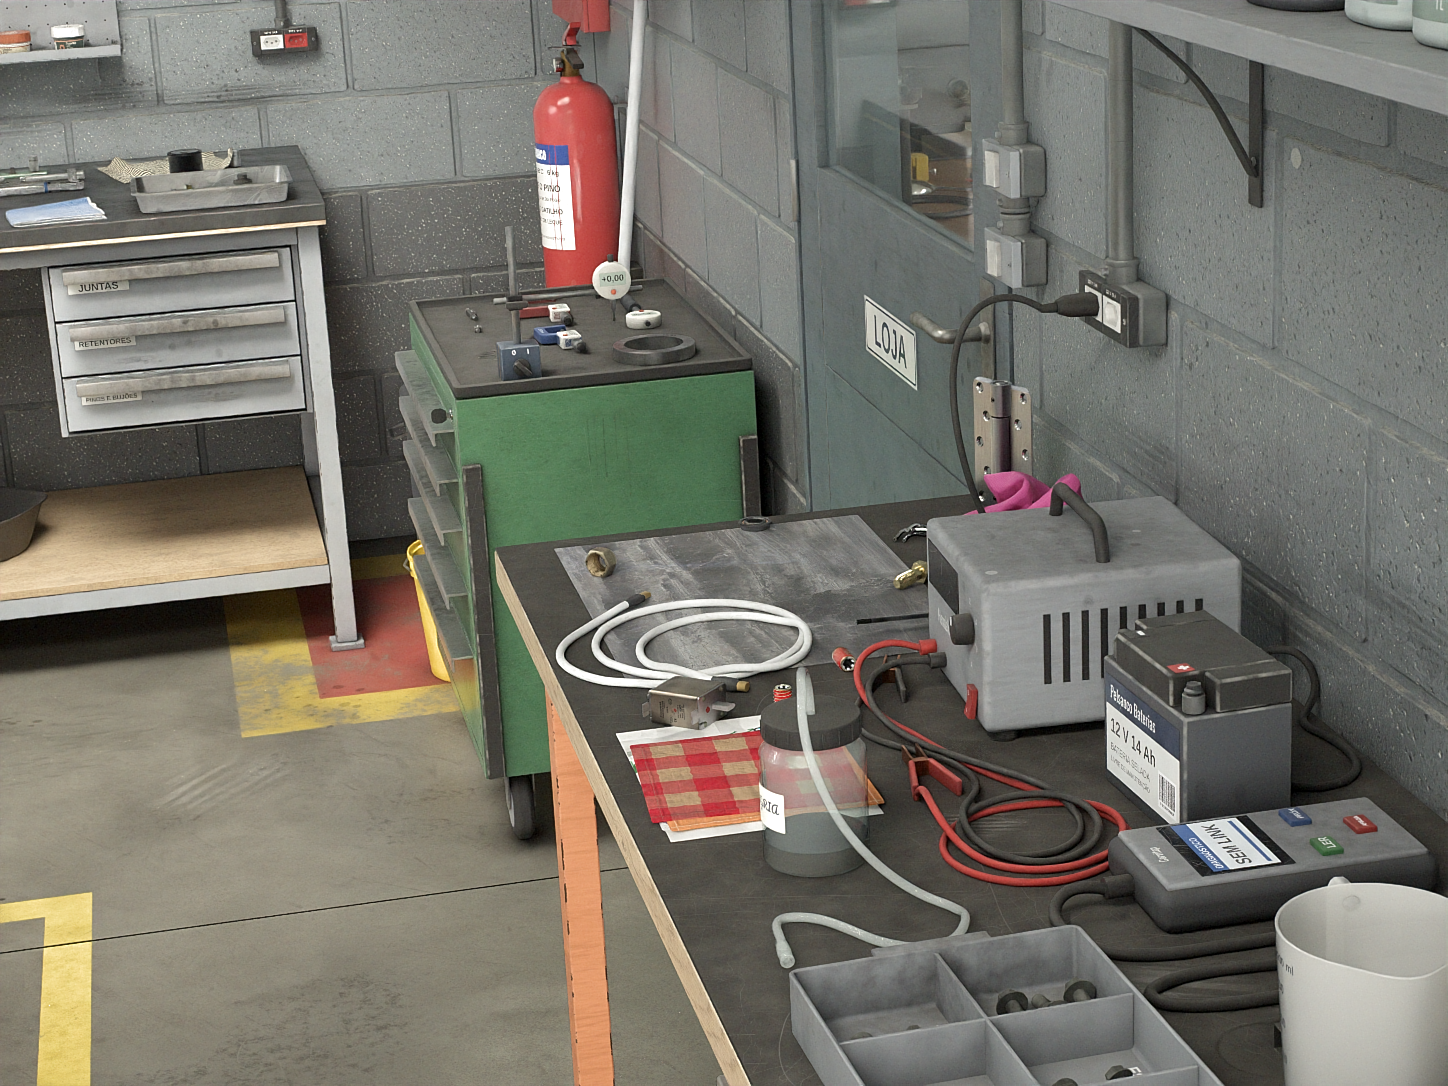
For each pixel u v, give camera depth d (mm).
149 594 5156
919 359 3362
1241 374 2350
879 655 2431
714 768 2186
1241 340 2350
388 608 5491
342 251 5773
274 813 4490
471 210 5808
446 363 4194
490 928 4024
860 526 2810
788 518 2855
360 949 3978
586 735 2282
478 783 4571
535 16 5726
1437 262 1966
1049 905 1920
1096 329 2583
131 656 5288
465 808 4470
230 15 5587
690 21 4517
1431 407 2000
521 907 4089
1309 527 2243
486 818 4425
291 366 5098
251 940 4026
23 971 3964
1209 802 1992
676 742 2248
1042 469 2925
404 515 5964
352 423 5882
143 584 5147
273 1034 3734
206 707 4992
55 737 4882
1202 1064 1598
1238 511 2391
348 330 5823
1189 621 2093
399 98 5708
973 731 2247
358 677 5105
